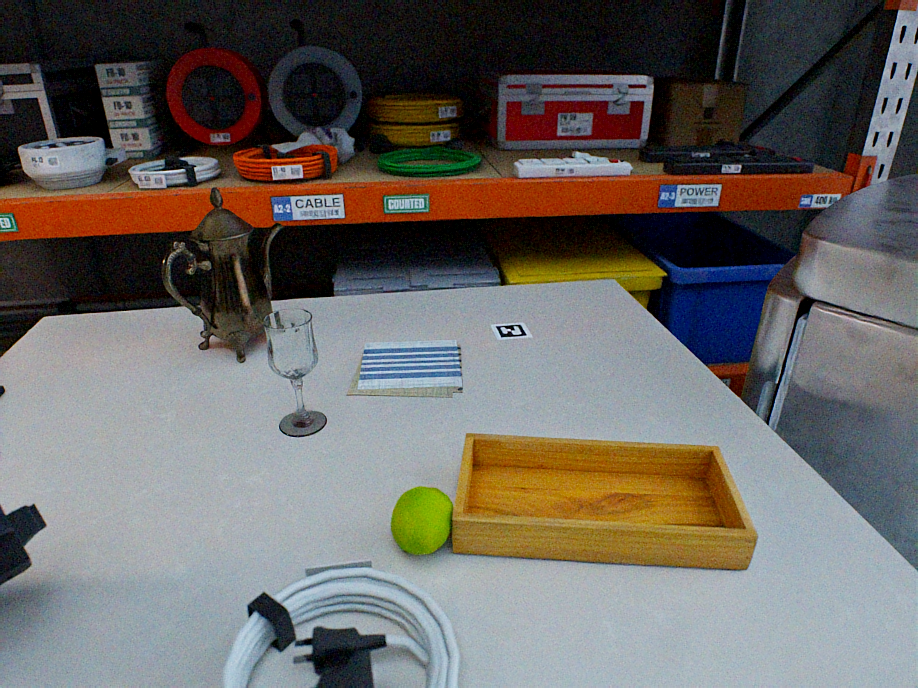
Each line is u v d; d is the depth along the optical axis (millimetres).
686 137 1723
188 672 510
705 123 1709
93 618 557
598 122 1677
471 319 1160
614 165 1359
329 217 1294
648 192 1363
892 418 818
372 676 492
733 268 1506
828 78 2199
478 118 1966
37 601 572
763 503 700
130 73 1515
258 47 1920
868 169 1397
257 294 1001
